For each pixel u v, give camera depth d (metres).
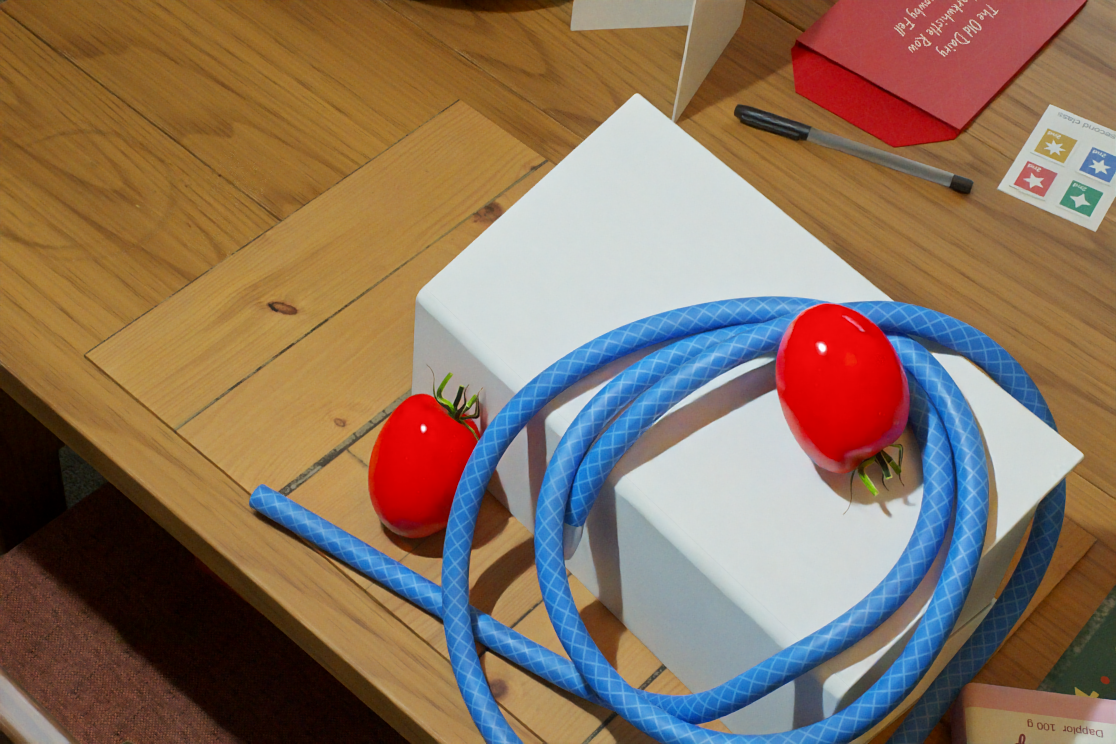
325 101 1.123
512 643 0.886
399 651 0.898
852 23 1.198
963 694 0.878
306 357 0.998
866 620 0.787
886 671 0.879
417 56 1.154
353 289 1.030
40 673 1.183
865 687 0.871
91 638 1.201
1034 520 0.878
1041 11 1.220
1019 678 0.918
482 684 0.871
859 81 1.173
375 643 0.900
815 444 0.801
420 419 0.893
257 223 1.059
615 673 0.837
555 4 1.194
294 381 0.988
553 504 0.844
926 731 0.878
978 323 1.058
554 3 1.195
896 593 0.790
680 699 0.833
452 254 1.052
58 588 1.222
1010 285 1.078
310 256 1.042
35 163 1.072
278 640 1.211
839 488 0.828
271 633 1.214
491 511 0.948
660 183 0.907
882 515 0.820
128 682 1.184
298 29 1.160
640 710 0.828
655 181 0.908
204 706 1.178
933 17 1.208
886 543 0.814
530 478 0.912
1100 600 0.950
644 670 0.899
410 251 1.051
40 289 1.016
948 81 1.172
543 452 0.888
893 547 0.813
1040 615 0.942
